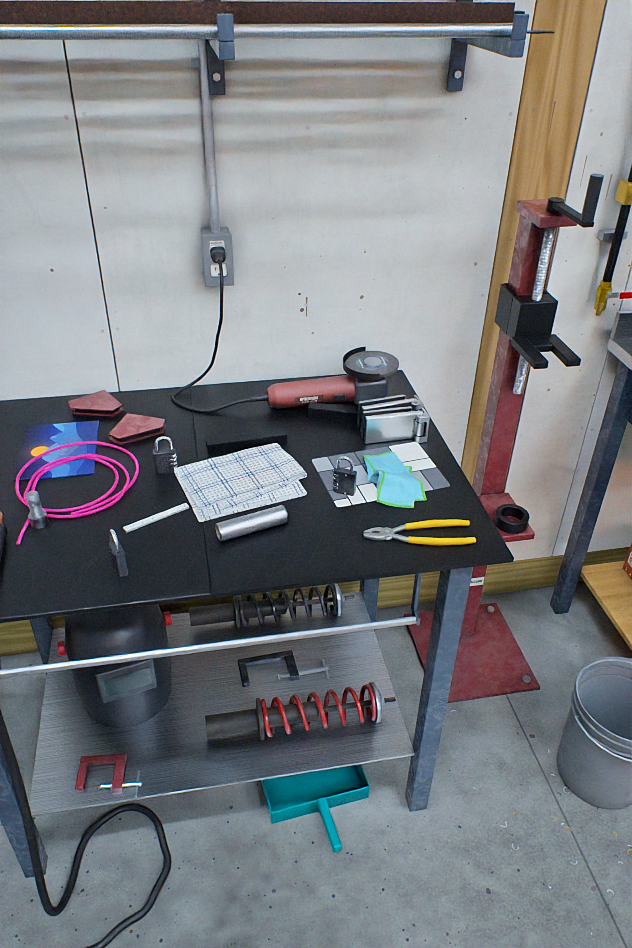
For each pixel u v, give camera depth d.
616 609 2.060
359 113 1.439
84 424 1.529
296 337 1.695
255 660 1.841
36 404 1.596
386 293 1.672
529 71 1.451
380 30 1.154
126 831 1.710
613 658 1.775
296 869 1.645
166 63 1.331
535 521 2.186
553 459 2.056
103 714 1.666
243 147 1.437
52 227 1.459
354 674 1.830
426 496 1.349
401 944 1.525
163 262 1.539
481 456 1.838
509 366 1.656
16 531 1.254
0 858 1.656
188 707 1.745
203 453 1.452
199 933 1.536
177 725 1.705
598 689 1.829
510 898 1.601
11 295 1.522
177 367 1.685
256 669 1.839
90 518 1.285
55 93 1.327
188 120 1.392
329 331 1.701
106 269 1.526
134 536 1.248
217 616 1.907
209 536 1.250
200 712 1.734
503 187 1.577
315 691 1.787
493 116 1.488
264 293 1.619
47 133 1.362
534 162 1.559
